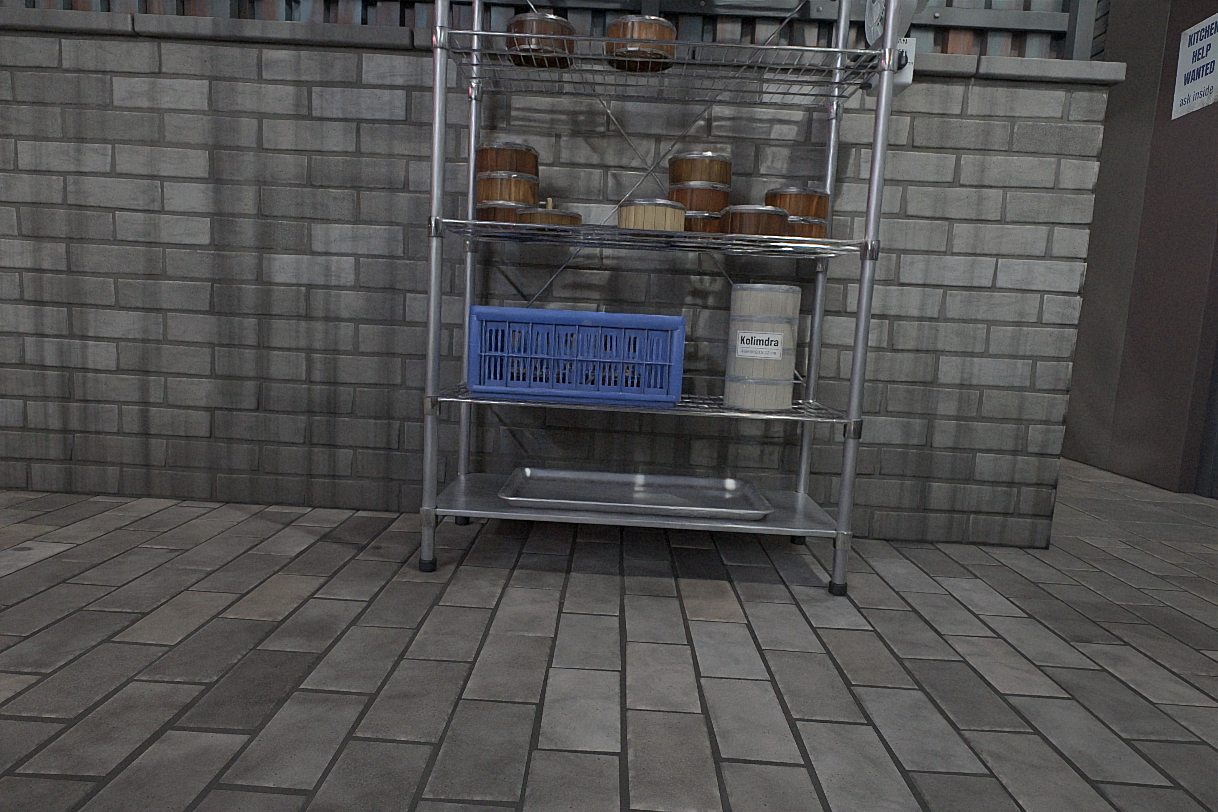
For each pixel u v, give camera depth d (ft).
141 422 6.007
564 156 5.698
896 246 5.739
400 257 5.826
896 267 5.767
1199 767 3.011
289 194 5.770
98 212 5.824
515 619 4.091
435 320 4.560
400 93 5.664
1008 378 5.848
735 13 5.843
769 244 4.748
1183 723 3.362
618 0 5.847
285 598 4.206
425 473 4.678
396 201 5.764
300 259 5.833
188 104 5.707
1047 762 2.980
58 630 3.668
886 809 2.642
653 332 4.653
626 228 4.483
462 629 3.934
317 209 5.781
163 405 6.002
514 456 6.001
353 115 5.689
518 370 5.034
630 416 5.929
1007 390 5.866
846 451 4.625
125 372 5.975
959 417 5.899
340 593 4.330
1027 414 5.878
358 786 2.612
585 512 4.824
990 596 4.861
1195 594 5.145
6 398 6.018
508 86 5.648
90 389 5.983
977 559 5.664
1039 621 4.500
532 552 5.273
